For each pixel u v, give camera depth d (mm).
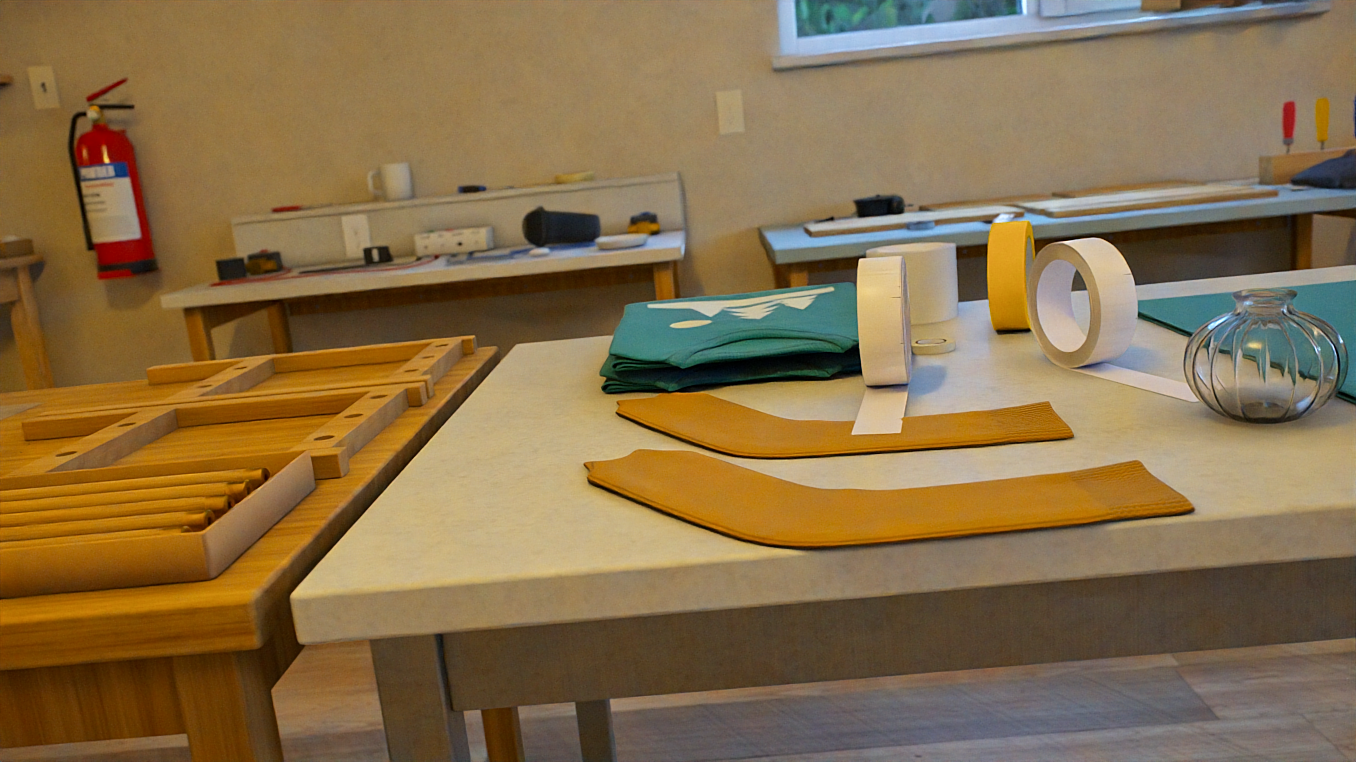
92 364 3259
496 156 3111
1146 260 3139
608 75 3059
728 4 3014
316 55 3062
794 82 3054
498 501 765
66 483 846
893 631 672
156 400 1273
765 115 3074
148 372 1376
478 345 3226
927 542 618
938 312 1267
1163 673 1983
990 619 669
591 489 771
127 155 3011
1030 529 612
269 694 716
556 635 677
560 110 3082
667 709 2033
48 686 690
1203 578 661
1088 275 934
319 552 742
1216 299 1210
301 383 1287
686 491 730
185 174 3138
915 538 613
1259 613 665
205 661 674
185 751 2058
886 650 675
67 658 642
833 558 621
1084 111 3056
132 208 3026
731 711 2003
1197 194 2588
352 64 3066
